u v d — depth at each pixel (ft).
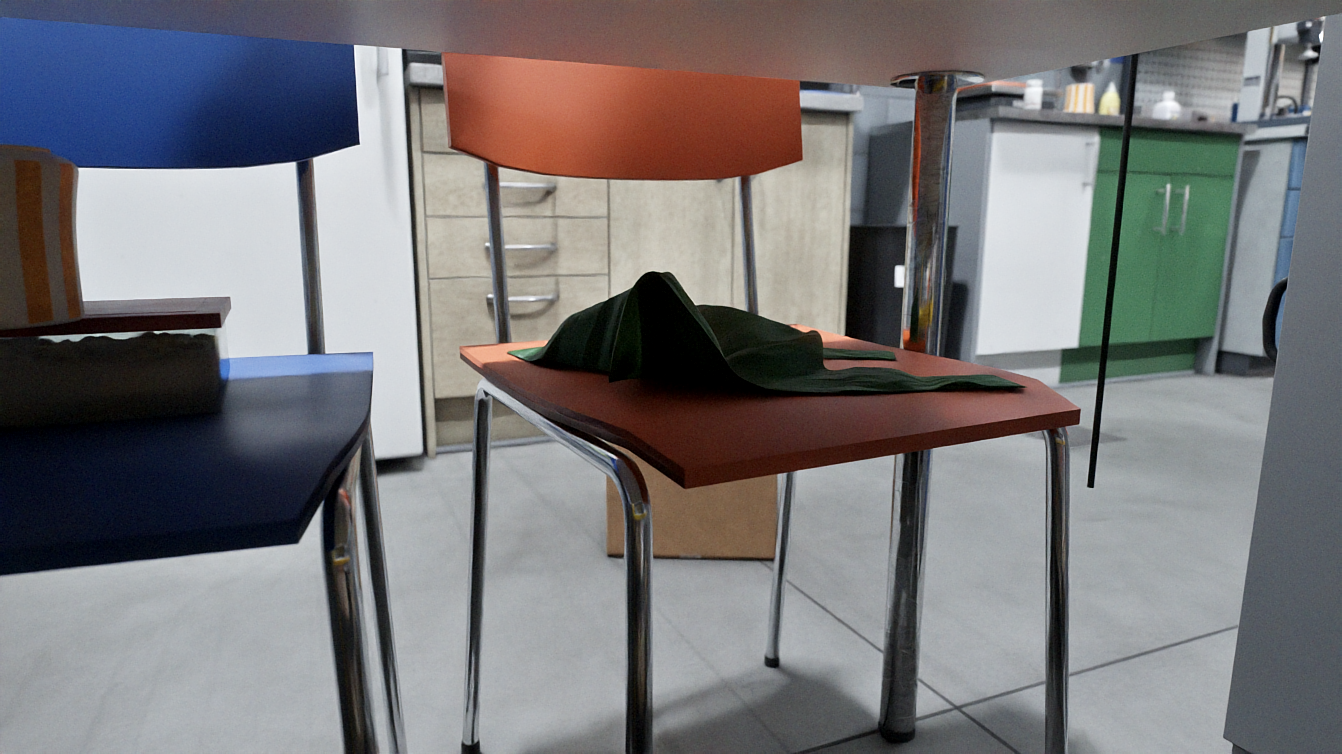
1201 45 11.761
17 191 1.445
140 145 2.315
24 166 1.445
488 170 2.708
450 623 3.948
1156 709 3.271
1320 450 2.483
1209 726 3.162
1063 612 2.213
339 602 1.385
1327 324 2.443
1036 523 5.272
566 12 1.846
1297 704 2.594
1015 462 6.596
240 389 2.043
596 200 6.795
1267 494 2.632
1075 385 9.666
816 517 5.366
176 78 2.331
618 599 4.202
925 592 4.291
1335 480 2.452
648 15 1.871
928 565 4.627
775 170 7.398
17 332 1.609
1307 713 2.569
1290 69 12.595
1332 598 2.482
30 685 3.415
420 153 6.197
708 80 3.001
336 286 5.820
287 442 1.556
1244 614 2.725
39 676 3.482
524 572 4.519
